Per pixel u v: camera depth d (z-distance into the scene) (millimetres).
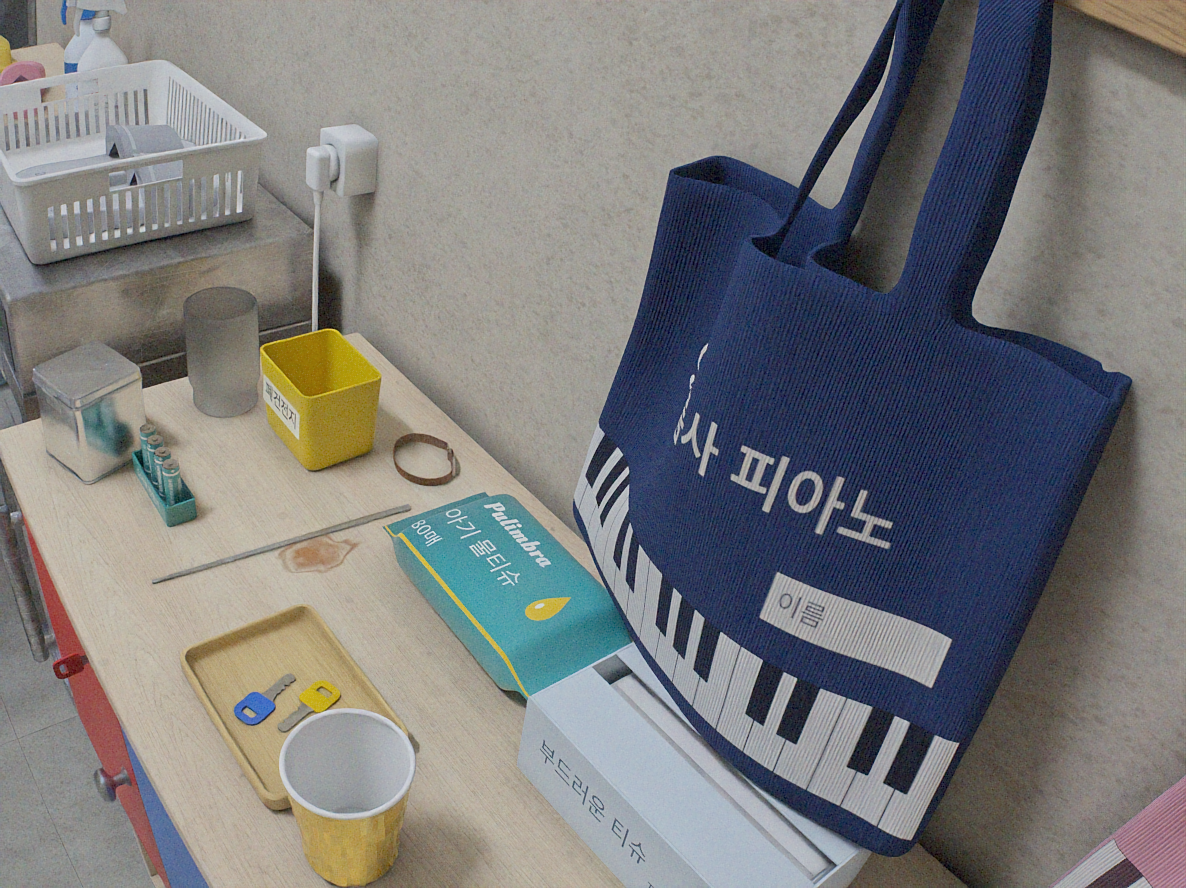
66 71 1444
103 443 815
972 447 486
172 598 734
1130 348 466
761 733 563
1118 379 475
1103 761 537
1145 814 457
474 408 973
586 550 857
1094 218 461
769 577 531
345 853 536
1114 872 471
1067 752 557
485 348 927
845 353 483
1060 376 448
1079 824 560
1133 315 459
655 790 577
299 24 1040
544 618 710
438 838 609
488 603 716
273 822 596
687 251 619
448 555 750
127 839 1460
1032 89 425
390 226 1002
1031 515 466
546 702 620
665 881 561
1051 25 422
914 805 522
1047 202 479
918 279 464
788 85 583
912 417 488
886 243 565
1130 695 514
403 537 770
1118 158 441
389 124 949
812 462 504
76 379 792
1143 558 489
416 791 635
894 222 556
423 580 755
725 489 534
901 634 515
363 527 836
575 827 627
